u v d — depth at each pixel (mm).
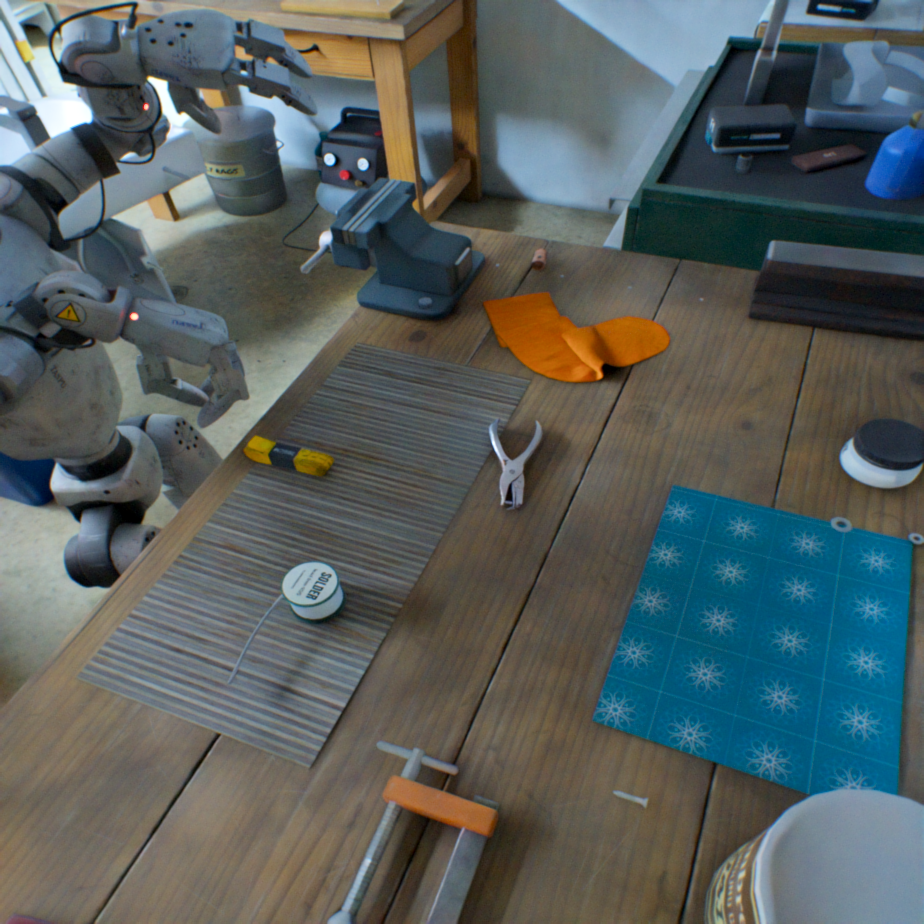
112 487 1012
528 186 2825
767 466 811
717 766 604
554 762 611
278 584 737
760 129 1139
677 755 610
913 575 712
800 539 743
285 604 722
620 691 646
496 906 545
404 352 967
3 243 795
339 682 665
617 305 1015
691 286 1035
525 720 635
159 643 700
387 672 671
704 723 625
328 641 693
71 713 660
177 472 1197
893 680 642
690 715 630
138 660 689
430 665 673
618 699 642
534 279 1064
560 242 1124
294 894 557
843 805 436
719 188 1119
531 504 791
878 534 743
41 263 829
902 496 775
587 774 603
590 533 762
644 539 754
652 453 832
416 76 2642
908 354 920
